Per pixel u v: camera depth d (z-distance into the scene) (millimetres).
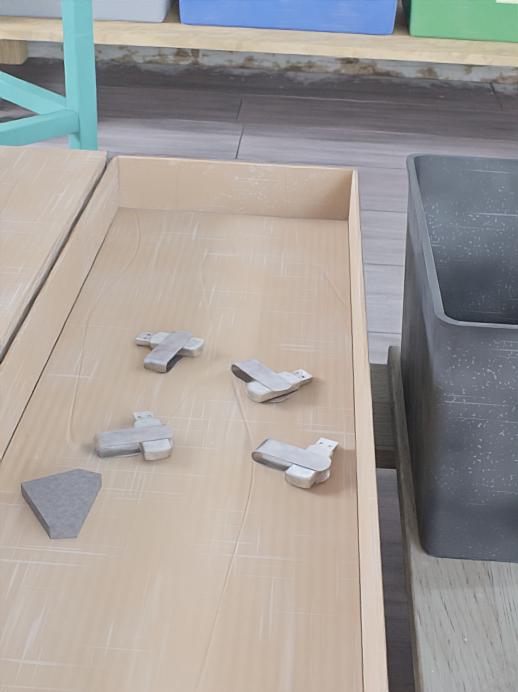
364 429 578
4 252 735
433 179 881
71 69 1359
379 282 1430
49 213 798
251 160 1834
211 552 549
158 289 812
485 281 920
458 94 2249
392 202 1688
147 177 936
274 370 713
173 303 793
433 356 657
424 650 653
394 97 2209
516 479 680
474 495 691
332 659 487
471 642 661
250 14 1842
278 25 1849
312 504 588
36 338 678
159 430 629
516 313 933
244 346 740
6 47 2304
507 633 669
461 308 934
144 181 938
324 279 839
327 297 811
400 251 1522
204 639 495
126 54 2365
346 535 566
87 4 1321
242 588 527
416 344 781
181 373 705
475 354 627
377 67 2345
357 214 832
